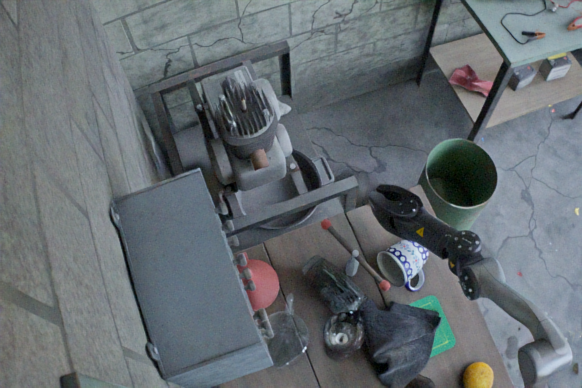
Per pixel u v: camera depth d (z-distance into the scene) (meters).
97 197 0.755
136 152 1.381
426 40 2.175
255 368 0.913
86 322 0.503
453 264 0.999
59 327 0.430
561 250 2.100
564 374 1.891
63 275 0.487
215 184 1.963
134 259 0.791
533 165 2.264
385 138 2.342
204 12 1.637
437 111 2.389
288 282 1.232
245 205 1.921
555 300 2.016
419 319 1.161
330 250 1.258
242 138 1.356
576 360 1.909
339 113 2.401
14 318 0.341
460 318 1.178
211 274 0.778
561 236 2.125
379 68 2.293
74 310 0.481
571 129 2.333
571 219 2.153
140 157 1.432
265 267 1.222
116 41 1.597
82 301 0.516
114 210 0.823
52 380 0.364
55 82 0.698
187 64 1.833
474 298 0.928
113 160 0.994
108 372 0.508
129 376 0.576
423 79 2.463
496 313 2.013
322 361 1.157
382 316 1.167
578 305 2.000
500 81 1.739
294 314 1.202
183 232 0.806
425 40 2.214
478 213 1.905
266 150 1.465
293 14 1.799
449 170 2.144
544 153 2.286
